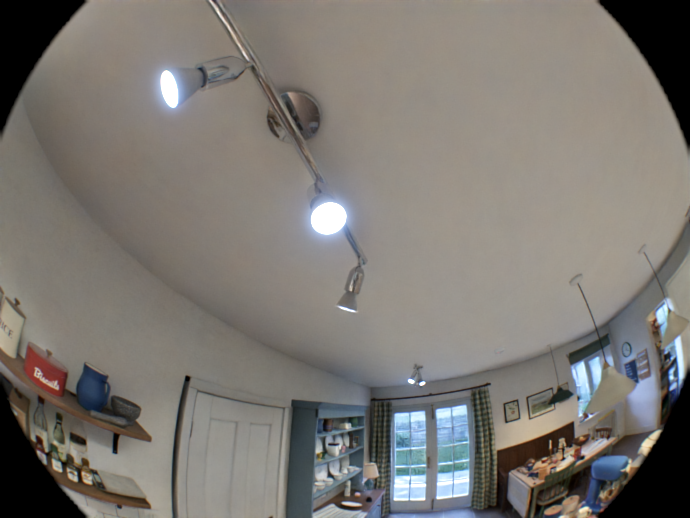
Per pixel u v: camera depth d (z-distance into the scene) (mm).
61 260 334
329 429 1514
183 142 345
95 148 288
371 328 1054
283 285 762
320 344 1307
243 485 709
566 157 299
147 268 740
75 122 195
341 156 390
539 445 1509
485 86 247
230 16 144
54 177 271
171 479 439
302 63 253
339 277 707
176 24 145
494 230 509
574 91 174
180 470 466
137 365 574
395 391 3189
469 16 153
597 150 244
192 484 472
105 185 390
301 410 1418
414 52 228
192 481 484
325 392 1980
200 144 355
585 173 307
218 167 402
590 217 407
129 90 215
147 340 661
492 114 285
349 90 290
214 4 118
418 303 835
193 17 146
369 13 182
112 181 385
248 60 204
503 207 447
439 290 755
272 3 162
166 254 651
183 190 442
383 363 1720
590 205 374
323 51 238
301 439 1260
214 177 421
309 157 337
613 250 500
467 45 197
